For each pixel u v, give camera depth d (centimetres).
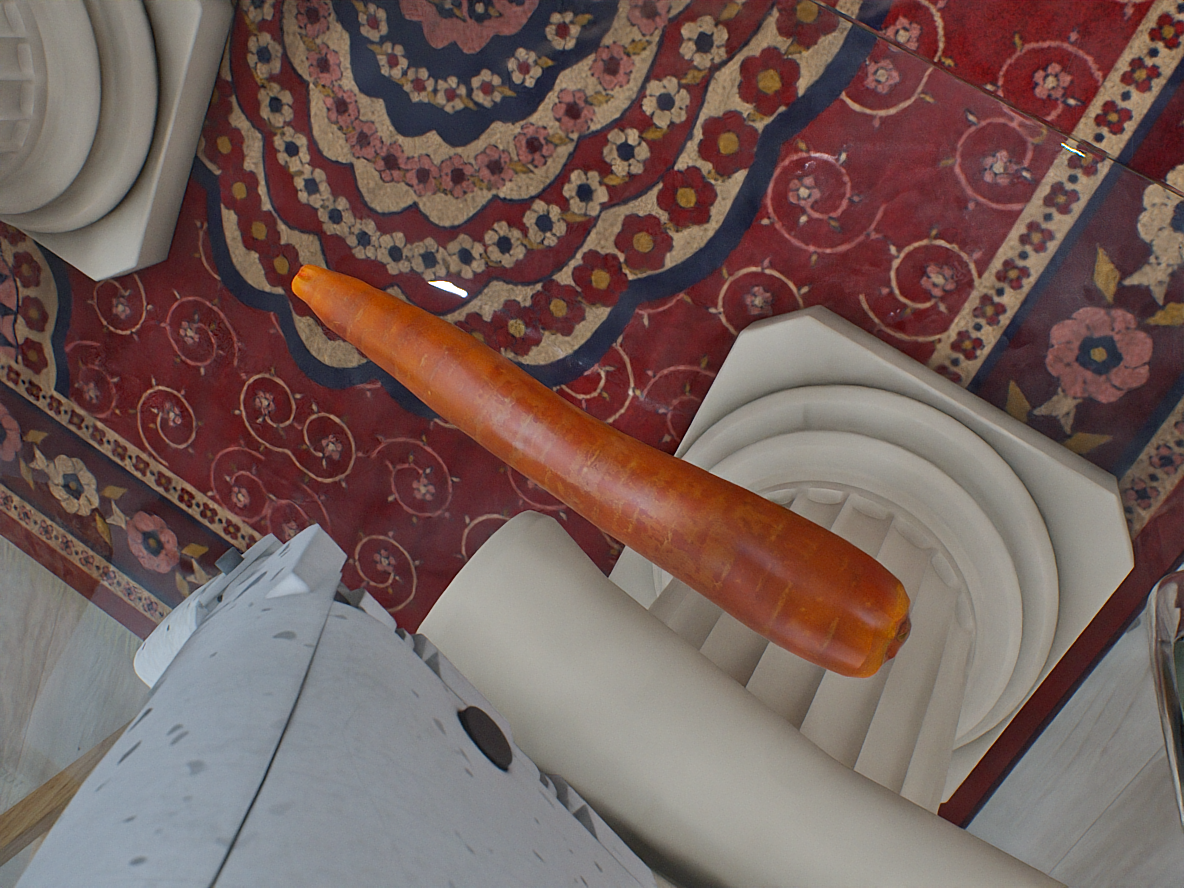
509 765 9.0
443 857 6.5
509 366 27.5
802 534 25.2
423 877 6.1
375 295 28.4
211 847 5.7
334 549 10.1
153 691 9.2
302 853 5.7
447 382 27.3
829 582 24.6
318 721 7.0
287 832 5.9
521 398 27.0
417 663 9.0
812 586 24.6
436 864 6.4
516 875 7.2
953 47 92.6
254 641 8.1
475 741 8.6
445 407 27.5
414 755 7.3
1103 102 89.6
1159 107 88.3
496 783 8.3
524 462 27.0
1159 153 89.2
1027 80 91.2
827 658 24.8
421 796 6.9
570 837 9.0
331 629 8.4
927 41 93.2
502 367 27.4
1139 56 87.9
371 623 8.9
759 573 24.9
